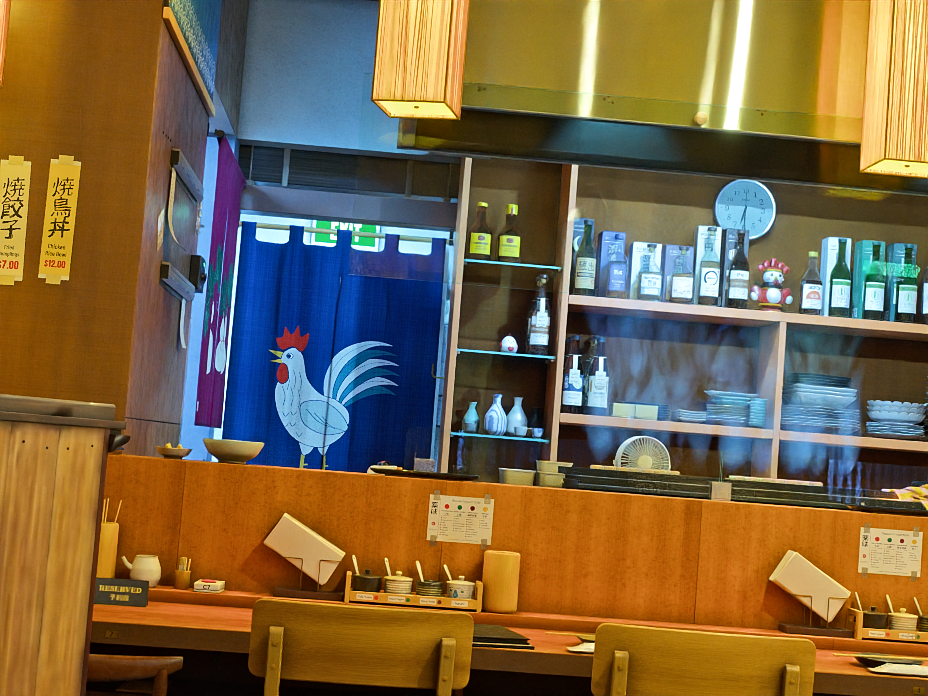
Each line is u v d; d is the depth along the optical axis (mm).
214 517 3653
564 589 3696
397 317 6117
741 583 3724
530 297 6105
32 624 2131
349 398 6093
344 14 6142
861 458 6150
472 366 6072
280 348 6077
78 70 3885
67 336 3841
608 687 3020
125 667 2990
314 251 6095
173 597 3542
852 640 3637
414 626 2980
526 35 3981
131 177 3876
